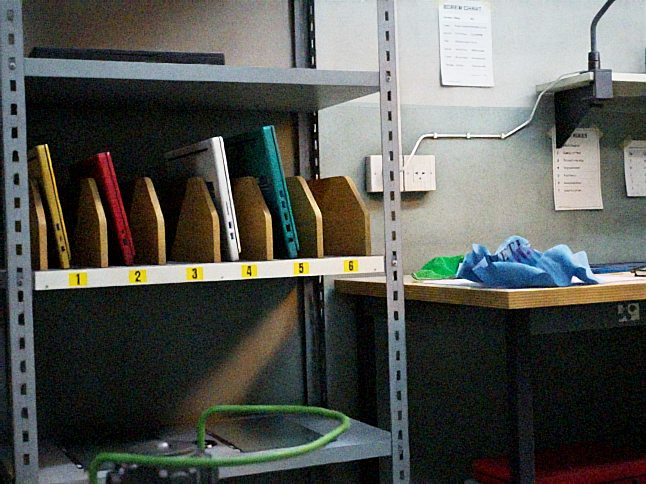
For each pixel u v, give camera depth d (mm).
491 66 2514
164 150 2176
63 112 2090
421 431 2426
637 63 2703
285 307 2286
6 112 1640
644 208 2708
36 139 2067
